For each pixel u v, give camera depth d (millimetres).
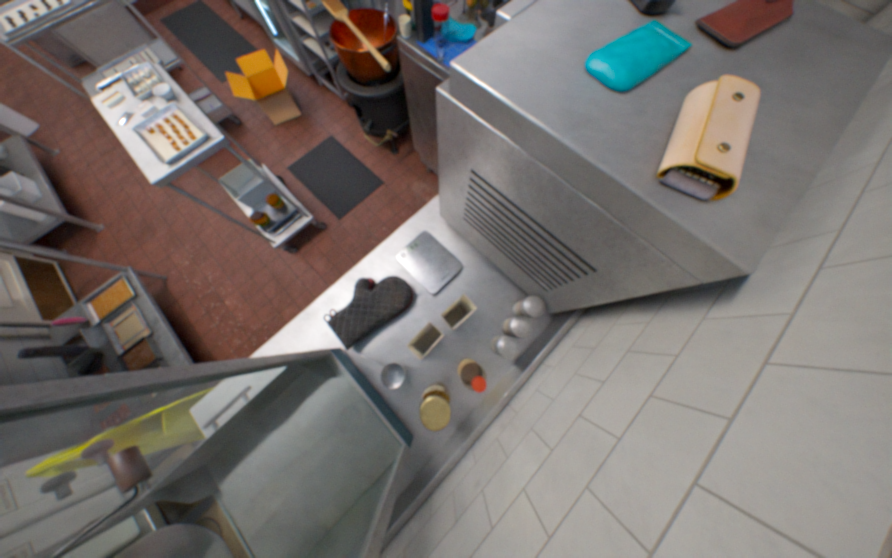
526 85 282
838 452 132
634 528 179
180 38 2398
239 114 2096
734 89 234
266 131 2036
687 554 148
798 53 295
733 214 231
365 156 1947
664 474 191
